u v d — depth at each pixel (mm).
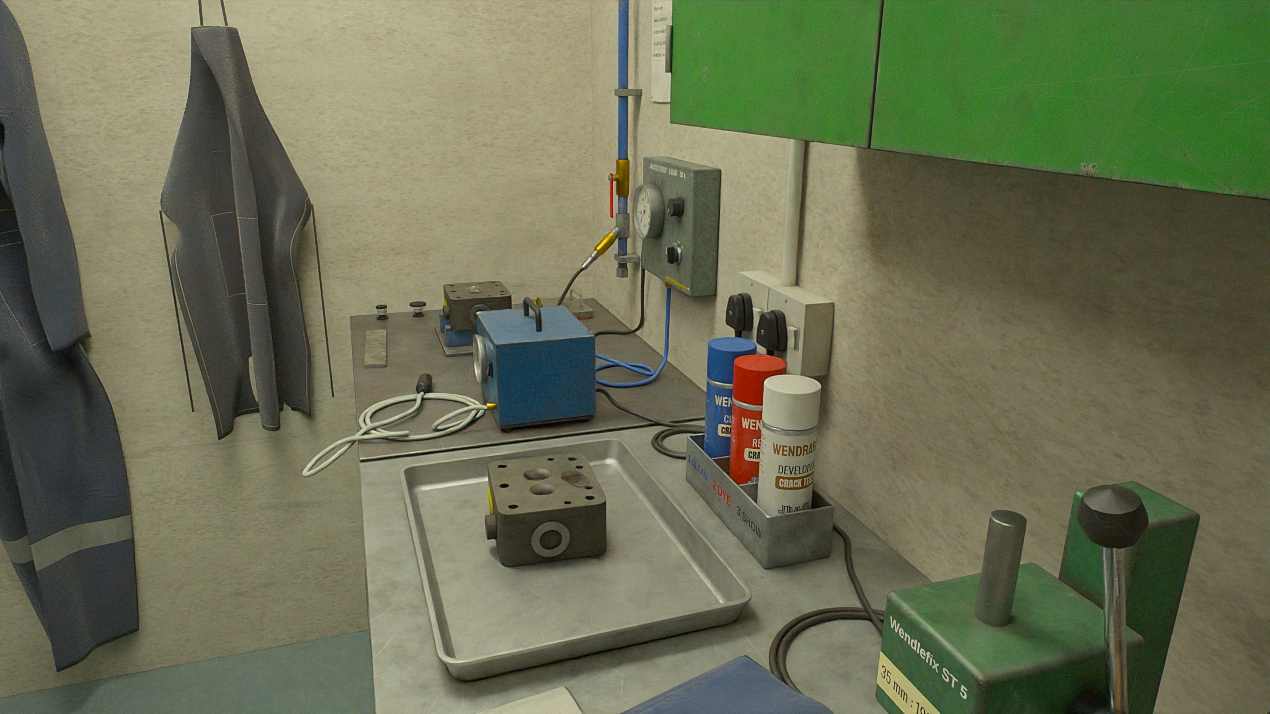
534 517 975
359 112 1929
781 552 991
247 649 2227
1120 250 694
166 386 1970
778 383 980
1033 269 785
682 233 1470
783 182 1216
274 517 2145
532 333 1375
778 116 722
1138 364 688
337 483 2172
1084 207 724
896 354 998
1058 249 755
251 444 2072
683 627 864
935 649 435
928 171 913
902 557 1020
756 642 863
